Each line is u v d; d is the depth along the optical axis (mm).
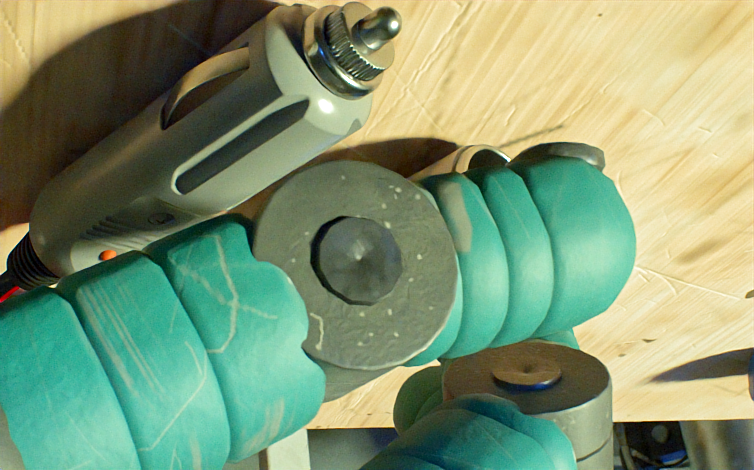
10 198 190
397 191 85
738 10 167
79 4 147
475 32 164
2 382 70
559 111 187
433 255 84
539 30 165
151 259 78
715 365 325
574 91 182
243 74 142
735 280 266
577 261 90
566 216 90
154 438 73
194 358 74
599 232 91
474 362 104
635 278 257
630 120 192
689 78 182
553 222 90
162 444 74
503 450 88
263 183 154
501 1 158
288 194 81
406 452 88
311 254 81
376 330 80
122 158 159
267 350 77
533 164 93
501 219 88
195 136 149
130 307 75
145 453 73
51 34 152
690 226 235
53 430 70
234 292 77
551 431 92
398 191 85
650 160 206
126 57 159
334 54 139
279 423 80
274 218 80
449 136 190
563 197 91
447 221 87
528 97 182
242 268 78
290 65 139
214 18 154
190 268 77
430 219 85
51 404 70
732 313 287
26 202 192
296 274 80
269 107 141
